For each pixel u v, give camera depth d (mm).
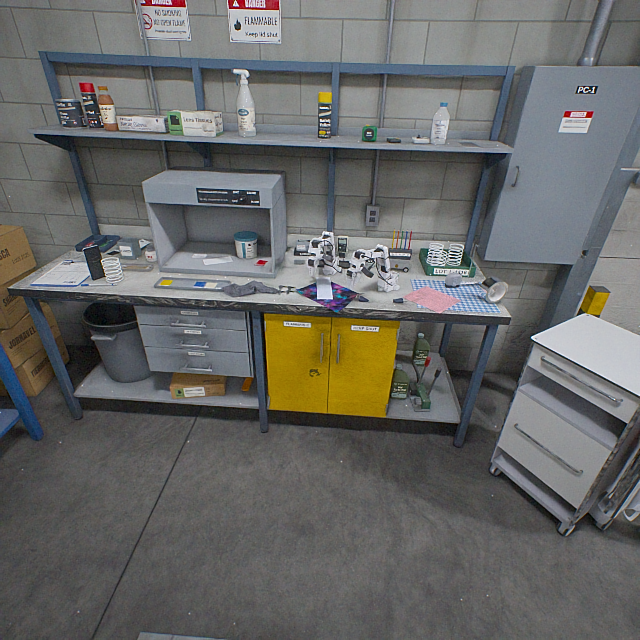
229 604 1607
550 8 1845
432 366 2650
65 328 3000
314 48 1983
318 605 1611
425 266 2189
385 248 1825
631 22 1853
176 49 2029
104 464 2158
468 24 1893
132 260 2248
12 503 1959
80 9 1977
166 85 2115
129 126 1990
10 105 2226
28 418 2187
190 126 1941
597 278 2367
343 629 1545
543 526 1922
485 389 2756
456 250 2243
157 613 1577
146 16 1968
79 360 2921
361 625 1557
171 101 2152
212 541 1817
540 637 1545
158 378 2478
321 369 2093
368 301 1891
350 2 1882
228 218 2361
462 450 2296
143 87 2128
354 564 1747
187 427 2392
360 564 1747
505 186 2101
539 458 1856
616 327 1803
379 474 2142
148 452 2230
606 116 1910
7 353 2369
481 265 2502
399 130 2108
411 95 2055
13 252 2334
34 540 1810
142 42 2025
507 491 2077
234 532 1854
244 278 2088
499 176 2159
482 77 1995
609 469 1678
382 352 2007
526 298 2597
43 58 2035
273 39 1975
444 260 2354
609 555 1817
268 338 2014
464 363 2900
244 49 2007
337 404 2213
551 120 1933
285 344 2026
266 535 1845
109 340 2181
